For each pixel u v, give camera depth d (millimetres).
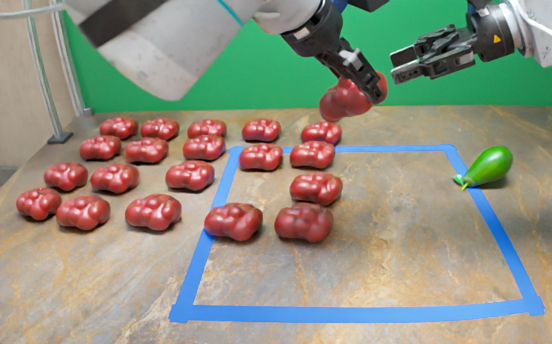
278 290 623
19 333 550
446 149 984
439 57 481
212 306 602
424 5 1085
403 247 691
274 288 627
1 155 1662
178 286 641
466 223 735
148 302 615
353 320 566
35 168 1020
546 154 935
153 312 597
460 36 513
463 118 1138
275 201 832
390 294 603
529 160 915
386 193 835
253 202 833
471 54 466
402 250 684
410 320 558
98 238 757
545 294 561
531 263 626
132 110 1324
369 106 557
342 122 1160
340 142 1050
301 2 423
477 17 482
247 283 639
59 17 1147
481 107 1202
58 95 1491
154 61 297
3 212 845
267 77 1229
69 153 1084
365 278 634
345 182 880
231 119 1226
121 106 1320
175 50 299
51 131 1577
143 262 694
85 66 1255
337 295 608
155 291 634
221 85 1255
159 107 1311
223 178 923
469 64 472
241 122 1201
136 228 779
